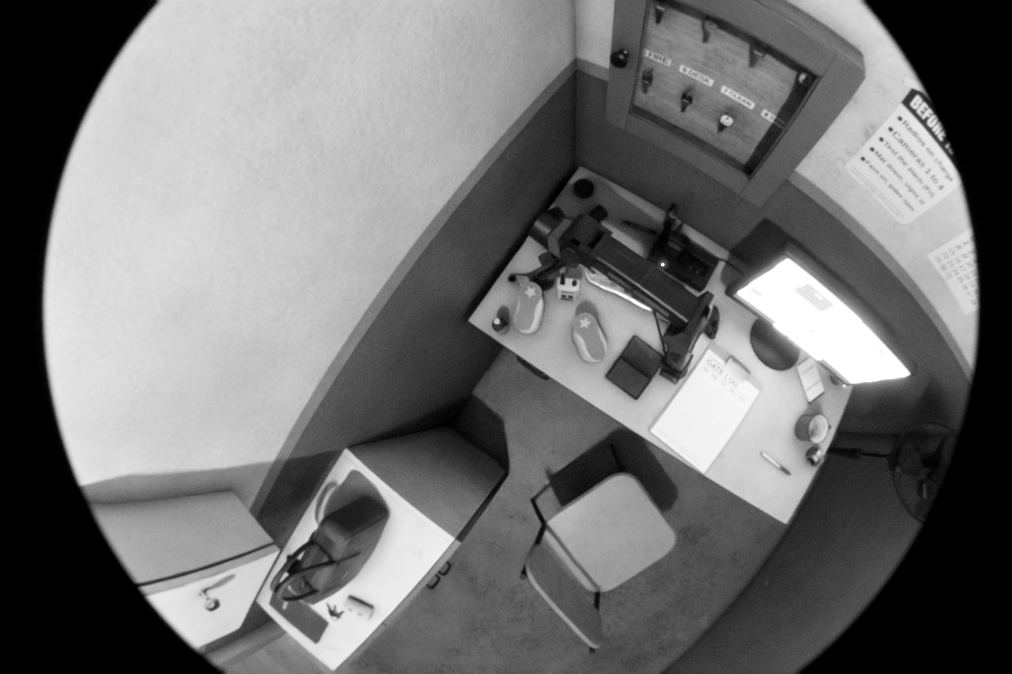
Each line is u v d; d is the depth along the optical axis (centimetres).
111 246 17.6
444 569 154.3
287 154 31.7
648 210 105.6
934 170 26.7
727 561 135.2
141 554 19.9
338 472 82.3
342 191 42.0
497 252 100.5
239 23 17.7
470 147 60.4
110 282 18.7
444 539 75.3
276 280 40.0
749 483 82.6
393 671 137.5
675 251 93.5
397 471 91.0
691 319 53.4
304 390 56.9
